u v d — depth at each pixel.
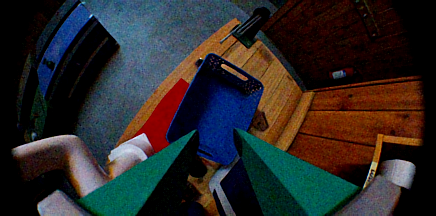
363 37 0.444
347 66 0.801
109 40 0.828
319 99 0.433
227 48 0.437
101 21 0.910
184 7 1.225
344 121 0.263
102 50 0.825
